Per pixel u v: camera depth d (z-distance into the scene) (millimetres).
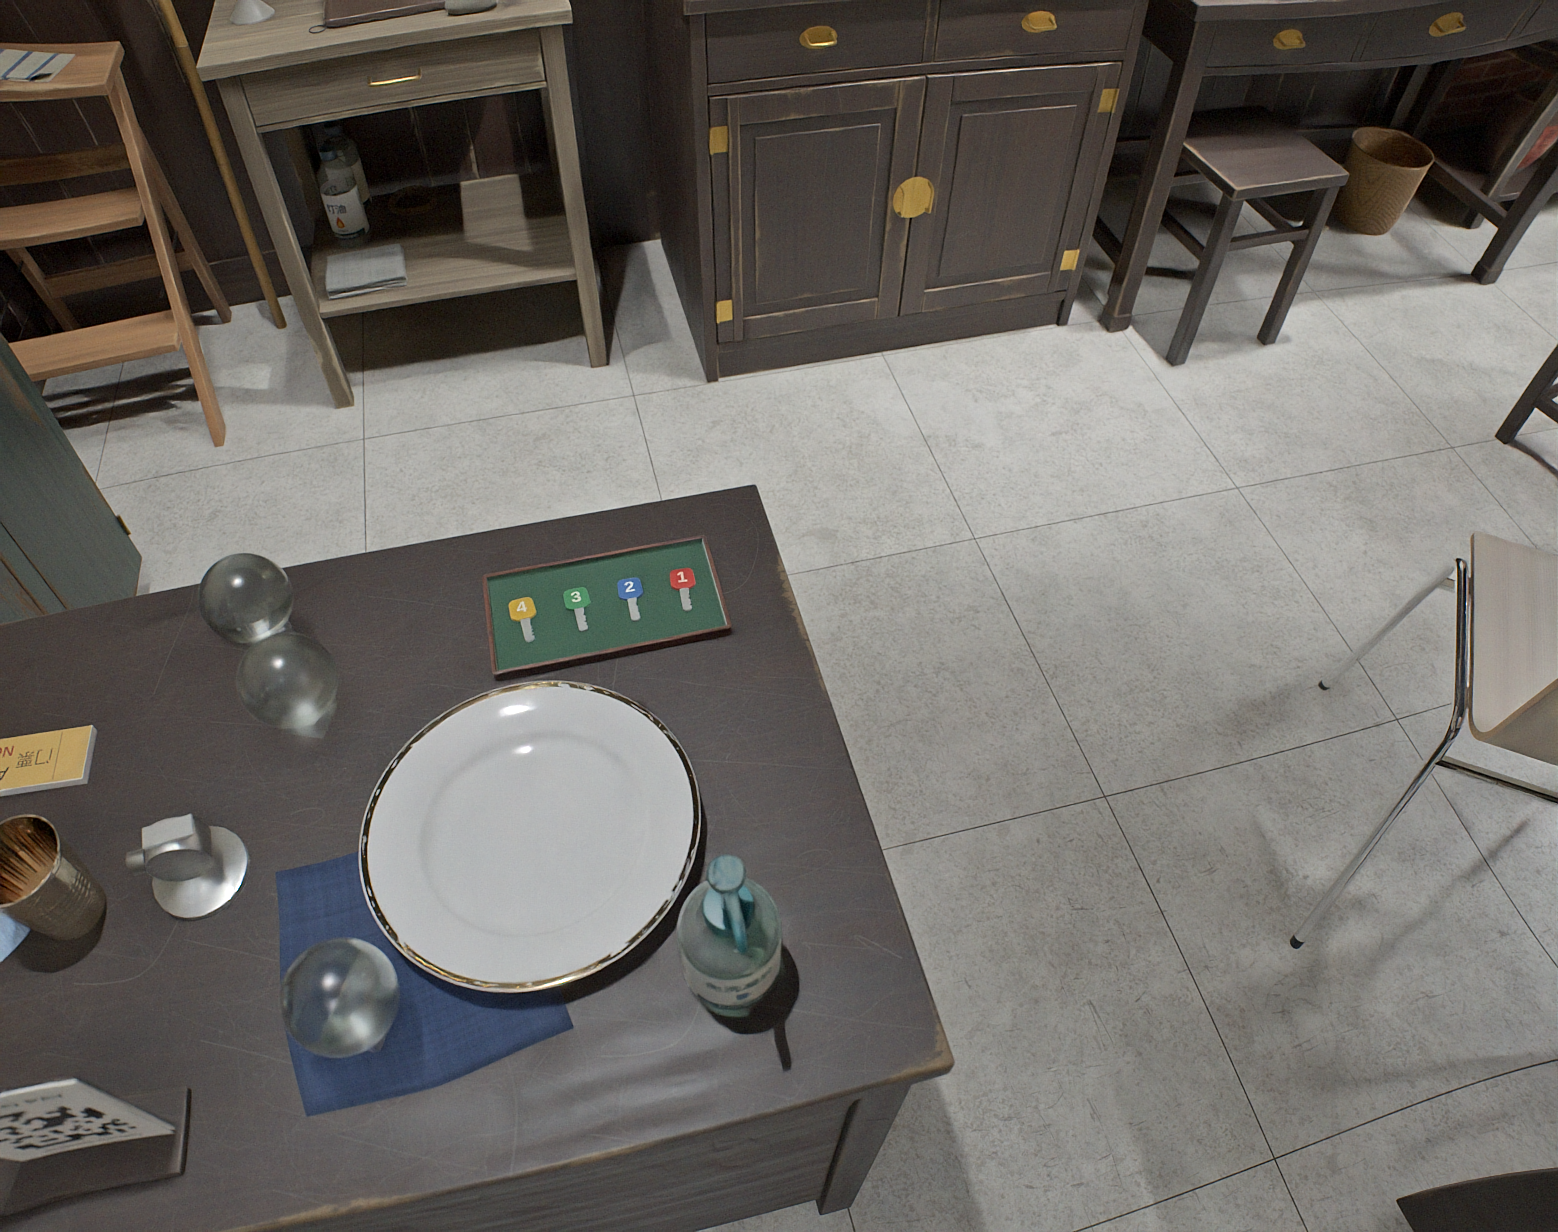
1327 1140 1390
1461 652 1368
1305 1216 1330
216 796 854
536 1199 866
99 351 2078
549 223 2326
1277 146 2168
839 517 2122
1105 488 2176
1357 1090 1431
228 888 796
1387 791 1736
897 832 1690
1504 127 2774
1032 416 2313
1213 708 1841
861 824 843
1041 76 1978
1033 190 2185
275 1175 675
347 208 2195
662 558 1012
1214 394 2366
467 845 822
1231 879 1641
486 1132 699
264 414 2305
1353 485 2191
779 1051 735
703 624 962
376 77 1790
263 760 876
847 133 1982
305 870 815
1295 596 2000
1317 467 2223
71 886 739
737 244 2109
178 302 2091
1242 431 2290
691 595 983
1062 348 2462
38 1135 632
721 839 834
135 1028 733
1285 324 2537
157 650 946
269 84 1744
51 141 2130
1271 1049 1474
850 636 1935
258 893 803
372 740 889
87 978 754
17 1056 717
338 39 1717
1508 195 2800
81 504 1713
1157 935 1585
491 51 1810
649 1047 736
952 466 2215
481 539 1032
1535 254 2787
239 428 2278
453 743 862
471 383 2371
